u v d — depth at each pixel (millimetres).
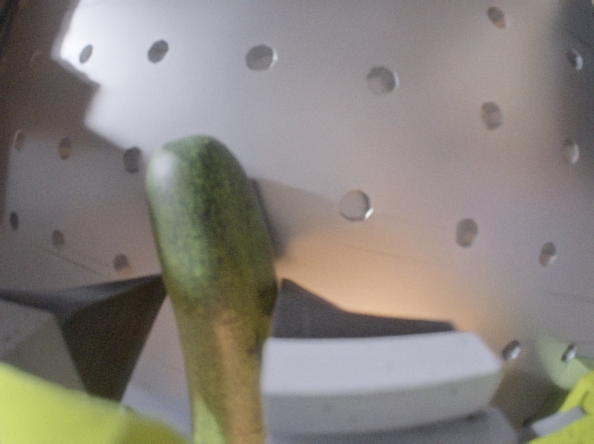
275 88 108
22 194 127
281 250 117
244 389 85
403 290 115
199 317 80
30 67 116
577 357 111
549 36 91
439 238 111
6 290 52
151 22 108
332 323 55
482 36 96
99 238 125
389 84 115
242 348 84
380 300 117
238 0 103
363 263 115
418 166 108
